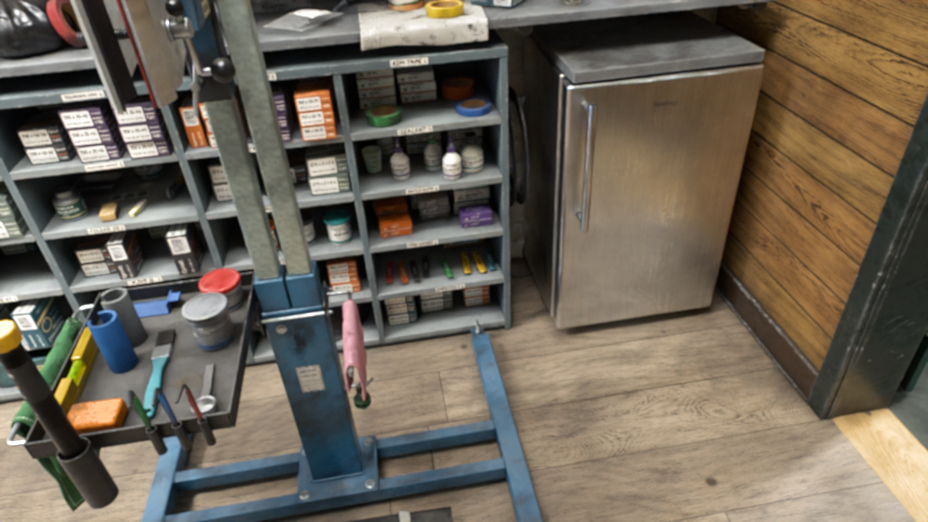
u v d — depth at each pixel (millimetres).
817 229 1547
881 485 1452
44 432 926
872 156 1339
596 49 1547
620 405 1682
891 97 1269
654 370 1779
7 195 1468
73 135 1405
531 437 1612
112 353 996
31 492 1552
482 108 1551
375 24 1414
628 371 1781
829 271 1522
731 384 1723
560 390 1736
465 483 1476
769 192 1719
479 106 1605
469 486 1504
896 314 1418
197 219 1566
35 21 1310
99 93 1356
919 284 1374
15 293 1606
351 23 1436
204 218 1567
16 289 1620
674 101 1507
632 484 1486
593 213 1655
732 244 1944
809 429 1589
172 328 1109
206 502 1504
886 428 1574
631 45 1559
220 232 1675
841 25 1375
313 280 1138
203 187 1578
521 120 1638
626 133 1536
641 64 1446
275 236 1688
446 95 1655
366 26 1404
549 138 1662
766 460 1521
